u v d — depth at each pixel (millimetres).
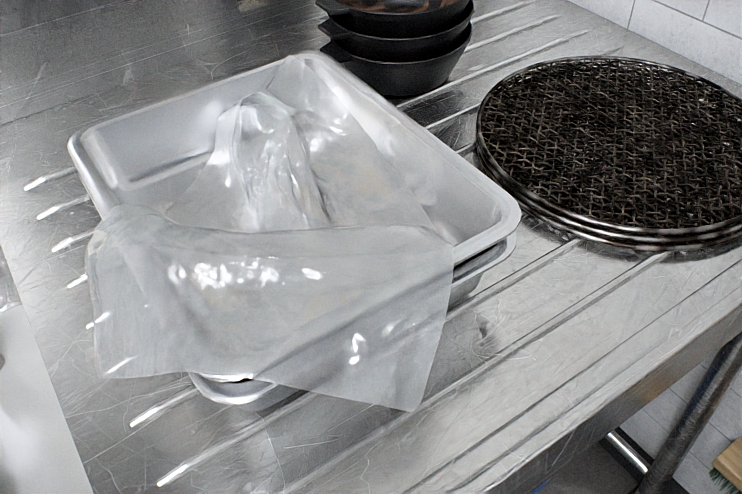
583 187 635
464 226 536
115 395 493
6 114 756
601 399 456
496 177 641
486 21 903
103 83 801
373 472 444
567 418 446
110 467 452
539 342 517
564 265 574
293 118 682
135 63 809
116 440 467
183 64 844
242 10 758
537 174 633
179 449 460
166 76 824
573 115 713
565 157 667
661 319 504
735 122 689
